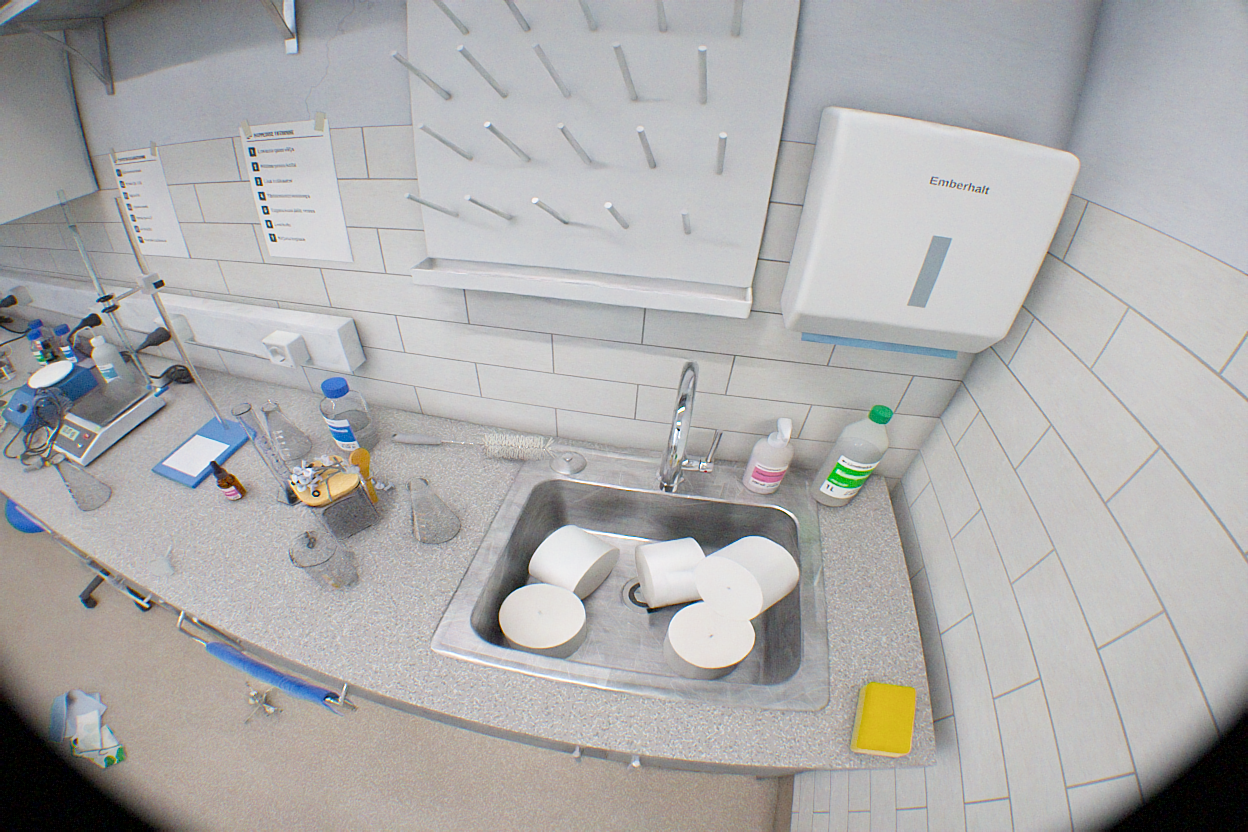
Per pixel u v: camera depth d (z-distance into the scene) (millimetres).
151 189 811
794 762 435
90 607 1064
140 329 1020
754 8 497
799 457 934
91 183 807
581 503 929
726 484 900
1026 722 350
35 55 555
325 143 702
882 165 482
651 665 703
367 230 791
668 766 839
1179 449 311
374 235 795
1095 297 466
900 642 590
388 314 894
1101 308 454
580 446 984
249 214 810
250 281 911
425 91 619
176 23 587
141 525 659
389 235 790
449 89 614
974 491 652
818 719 490
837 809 598
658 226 691
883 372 787
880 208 510
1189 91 298
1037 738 321
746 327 782
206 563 625
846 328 627
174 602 544
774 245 694
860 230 530
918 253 531
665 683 546
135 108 699
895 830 424
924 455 848
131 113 707
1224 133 267
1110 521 373
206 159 751
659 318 800
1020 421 582
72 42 611
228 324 925
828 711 500
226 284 931
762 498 869
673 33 532
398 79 627
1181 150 324
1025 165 444
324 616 587
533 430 1011
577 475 907
